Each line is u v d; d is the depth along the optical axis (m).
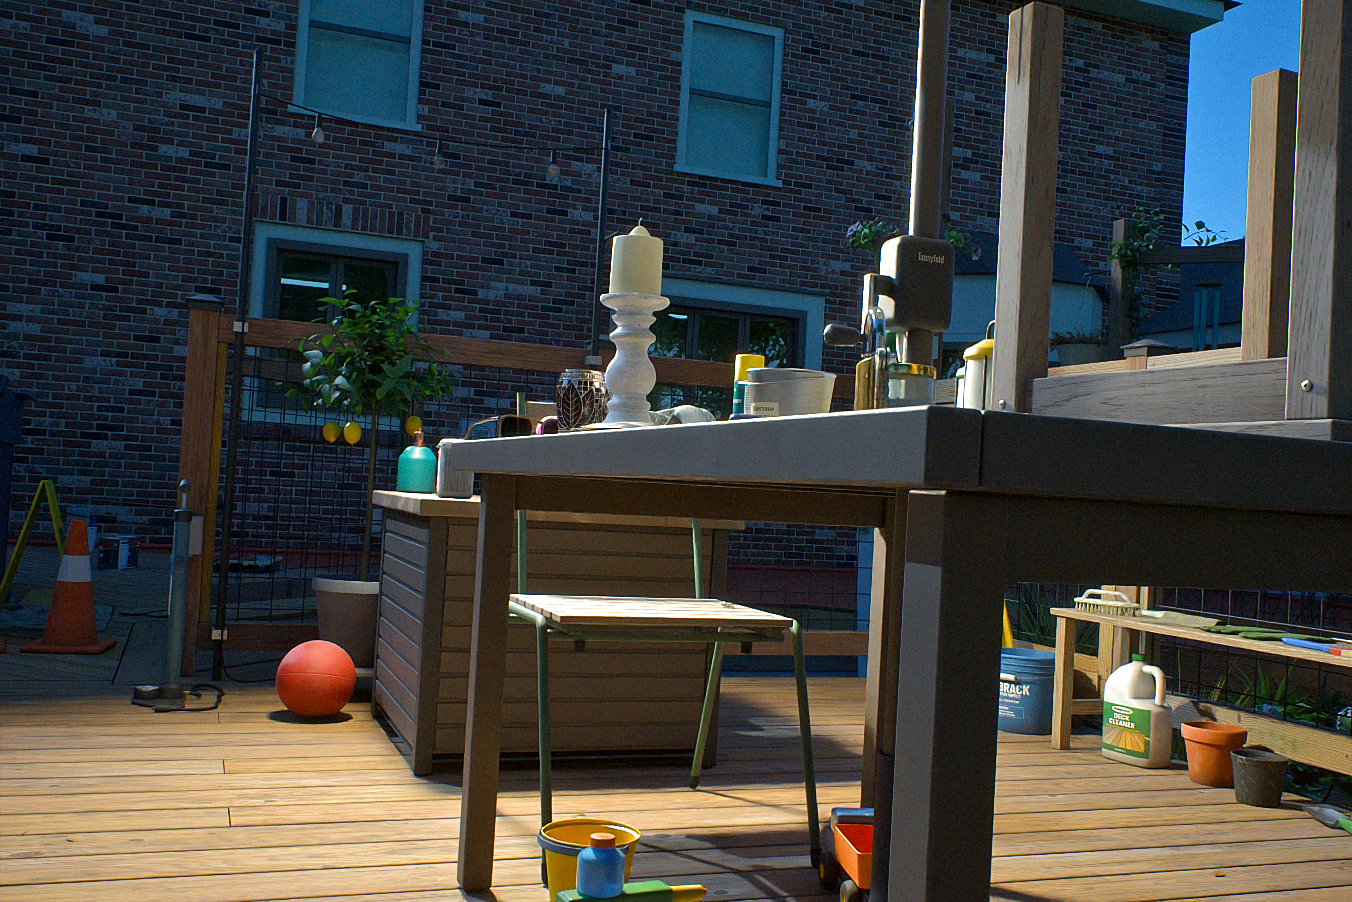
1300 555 0.945
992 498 0.833
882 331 1.013
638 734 3.044
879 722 2.349
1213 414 1.044
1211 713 3.488
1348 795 3.864
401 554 3.233
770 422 0.972
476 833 2.078
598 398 1.759
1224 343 11.643
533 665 2.953
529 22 10.814
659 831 2.516
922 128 1.623
